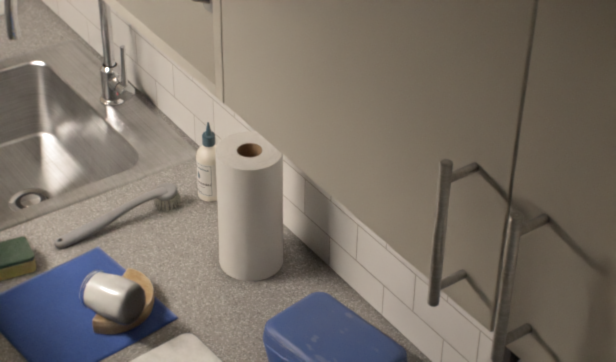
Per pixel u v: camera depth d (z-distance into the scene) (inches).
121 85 99.11
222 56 60.52
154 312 82.02
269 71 56.99
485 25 43.09
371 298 82.44
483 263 47.88
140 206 91.13
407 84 48.16
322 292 79.54
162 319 81.50
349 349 75.29
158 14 67.74
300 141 56.74
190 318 81.68
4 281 84.45
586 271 42.94
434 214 49.57
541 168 43.11
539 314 45.99
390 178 51.41
